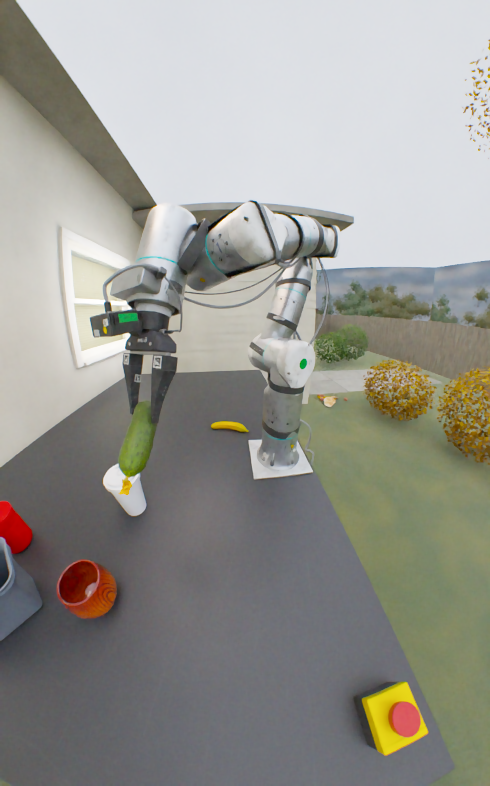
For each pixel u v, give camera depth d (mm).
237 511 452
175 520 418
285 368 465
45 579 210
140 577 272
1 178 358
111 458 626
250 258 254
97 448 672
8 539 218
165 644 164
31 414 713
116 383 1453
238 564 316
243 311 2428
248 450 702
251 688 110
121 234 1516
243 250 242
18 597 130
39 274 725
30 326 713
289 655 152
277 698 95
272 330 556
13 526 238
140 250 258
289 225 296
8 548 174
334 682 103
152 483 534
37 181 538
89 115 492
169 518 422
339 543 338
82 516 382
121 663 123
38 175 529
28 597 145
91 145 704
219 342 2543
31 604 144
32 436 701
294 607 226
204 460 650
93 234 1119
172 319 2403
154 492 501
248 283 2318
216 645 171
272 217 245
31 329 721
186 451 695
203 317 2424
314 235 366
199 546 355
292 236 304
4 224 457
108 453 651
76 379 1086
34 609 145
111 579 224
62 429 775
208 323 2447
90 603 165
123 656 133
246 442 750
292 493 500
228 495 504
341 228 1995
